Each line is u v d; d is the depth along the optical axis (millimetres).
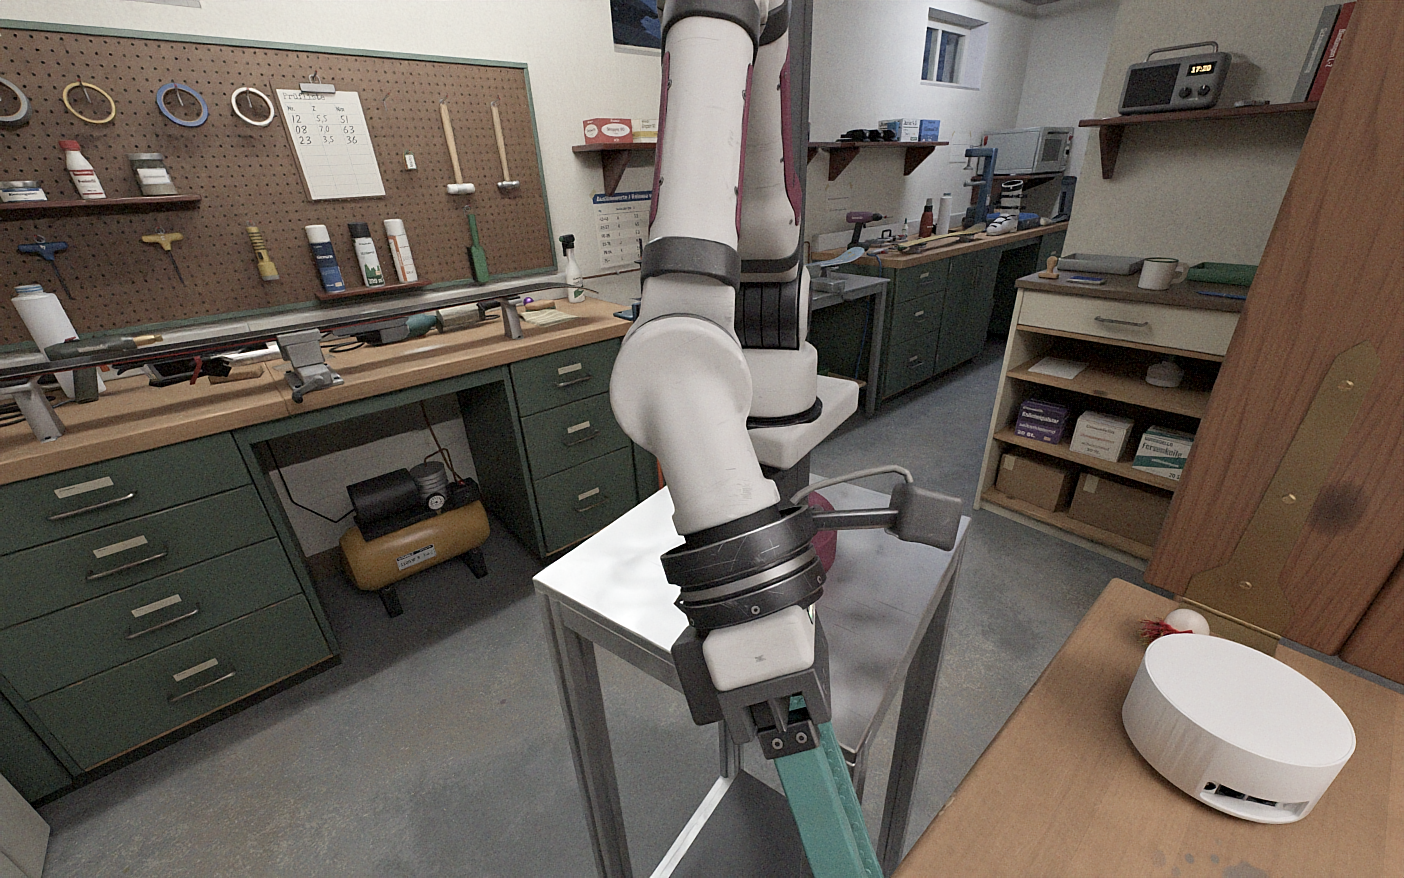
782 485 587
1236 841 356
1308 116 1663
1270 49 1678
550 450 1944
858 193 3508
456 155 1947
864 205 3584
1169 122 1846
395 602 1918
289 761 1465
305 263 1789
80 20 1375
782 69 363
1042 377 2048
